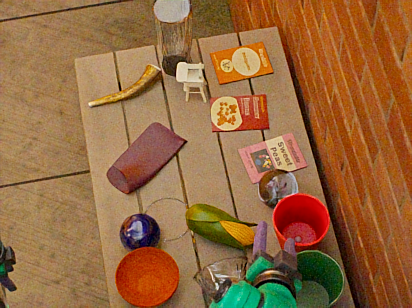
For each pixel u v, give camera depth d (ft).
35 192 9.211
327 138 6.226
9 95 9.757
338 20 5.354
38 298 8.685
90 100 6.782
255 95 6.751
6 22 10.213
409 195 4.536
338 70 5.554
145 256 6.080
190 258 6.178
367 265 5.689
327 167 6.386
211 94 6.781
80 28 10.146
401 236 4.779
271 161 6.492
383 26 4.434
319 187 6.403
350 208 5.895
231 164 6.504
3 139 9.504
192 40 7.013
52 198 9.176
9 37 10.115
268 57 6.922
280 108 6.710
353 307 5.989
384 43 4.465
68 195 9.187
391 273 5.136
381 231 5.197
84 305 8.642
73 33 10.117
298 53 6.736
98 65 6.926
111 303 6.043
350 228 5.998
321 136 6.421
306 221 6.229
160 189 6.425
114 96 6.724
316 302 6.001
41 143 9.470
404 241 4.738
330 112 5.955
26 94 9.757
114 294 6.071
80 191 9.205
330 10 5.481
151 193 6.413
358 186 5.551
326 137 6.271
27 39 10.095
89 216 9.073
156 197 6.397
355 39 5.016
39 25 10.181
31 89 9.785
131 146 6.575
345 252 6.286
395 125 4.526
